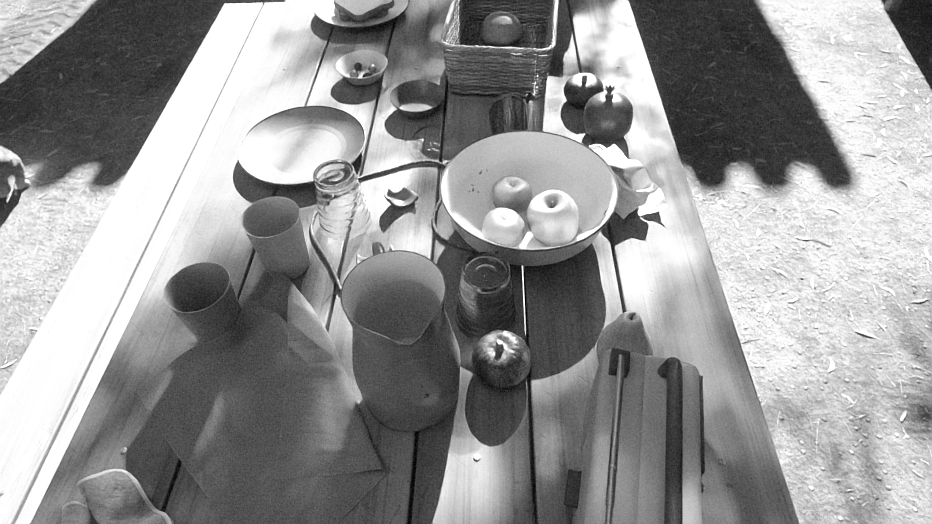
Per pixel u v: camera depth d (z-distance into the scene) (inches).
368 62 47.18
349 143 40.46
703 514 24.28
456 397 27.44
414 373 23.35
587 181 35.39
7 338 67.04
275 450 26.49
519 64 41.53
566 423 27.04
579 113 42.63
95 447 26.84
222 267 28.60
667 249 33.84
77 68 104.95
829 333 64.69
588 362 29.11
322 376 28.82
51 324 46.23
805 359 62.63
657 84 97.08
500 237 32.72
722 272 70.76
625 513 18.74
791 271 70.55
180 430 27.24
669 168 38.45
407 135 41.43
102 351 44.46
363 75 45.38
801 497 53.40
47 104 97.71
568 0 54.20
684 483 19.31
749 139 87.19
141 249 51.28
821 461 55.48
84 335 45.47
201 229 35.84
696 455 19.98
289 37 50.87
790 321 65.87
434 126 42.04
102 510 24.05
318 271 33.41
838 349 63.33
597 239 34.49
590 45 48.77
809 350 63.33
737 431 26.58
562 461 25.88
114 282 48.89
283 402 28.04
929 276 69.49
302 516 24.56
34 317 68.89
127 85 100.81
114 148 89.47
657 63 101.31
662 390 21.53
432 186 37.87
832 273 70.19
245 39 75.00
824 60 100.59
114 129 92.68
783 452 56.13
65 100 98.35
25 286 72.05
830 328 65.11
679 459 17.95
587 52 48.06
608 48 48.39
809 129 88.36
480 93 44.05
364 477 25.57
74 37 112.25
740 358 29.04
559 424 27.02
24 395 42.18
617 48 48.36
